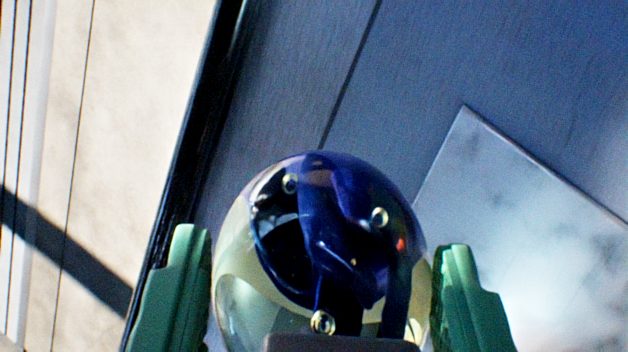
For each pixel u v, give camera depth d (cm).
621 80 49.0
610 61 48.9
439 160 55.8
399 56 55.2
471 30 52.1
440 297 21.6
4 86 197.9
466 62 53.1
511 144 53.0
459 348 18.3
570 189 52.3
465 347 18.3
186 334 17.9
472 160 54.7
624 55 48.3
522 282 56.6
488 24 51.4
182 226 21.8
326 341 12.9
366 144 59.1
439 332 21.7
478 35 52.0
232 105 65.0
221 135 66.8
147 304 18.6
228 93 63.0
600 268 53.5
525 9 50.0
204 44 58.6
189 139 62.4
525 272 56.2
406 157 58.0
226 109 64.2
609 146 50.9
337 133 59.9
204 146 63.0
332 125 59.9
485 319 19.1
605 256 53.0
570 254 54.1
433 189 57.0
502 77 52.4
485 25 51.5
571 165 52.6
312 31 59.0
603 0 47.7
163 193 66.4
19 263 223.6
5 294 232.5
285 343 12.8
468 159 54.8
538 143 53.0
